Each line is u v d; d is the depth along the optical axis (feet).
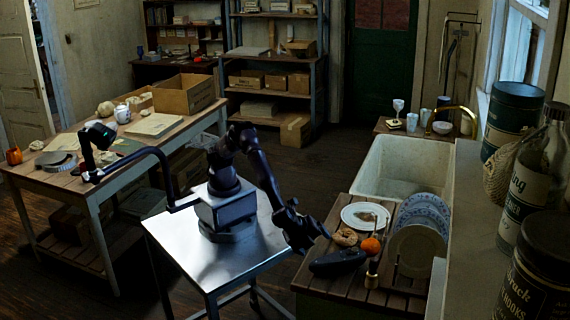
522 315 1.164
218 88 15.635
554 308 1.081
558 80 2.509
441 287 2.981
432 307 2.804
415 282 4.199
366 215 5.321
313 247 4.802
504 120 2.256
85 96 15.463
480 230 1.864
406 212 4.389
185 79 11.107
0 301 7.573
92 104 15.886
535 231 1.161
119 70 17.047
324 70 15.462
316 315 4.312
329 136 15.157
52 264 8.774
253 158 3.797
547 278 1.067
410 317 3.857
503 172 1.944
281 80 14.904
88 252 8.287
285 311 6.820
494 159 2.061
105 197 7.373
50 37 13.431
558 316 1.087
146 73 17.378
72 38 14.342
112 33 16.265
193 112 10.052
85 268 7.950
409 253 4.159
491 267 1.627
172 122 9.240
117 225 9.209
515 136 2.249
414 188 7.724
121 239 8.732
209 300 4.370
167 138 8.734
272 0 15.069
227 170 5.009
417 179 7.870
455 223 1.927
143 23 17.745
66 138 8.786
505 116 2.243
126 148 8.116
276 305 6.950
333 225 5.189
